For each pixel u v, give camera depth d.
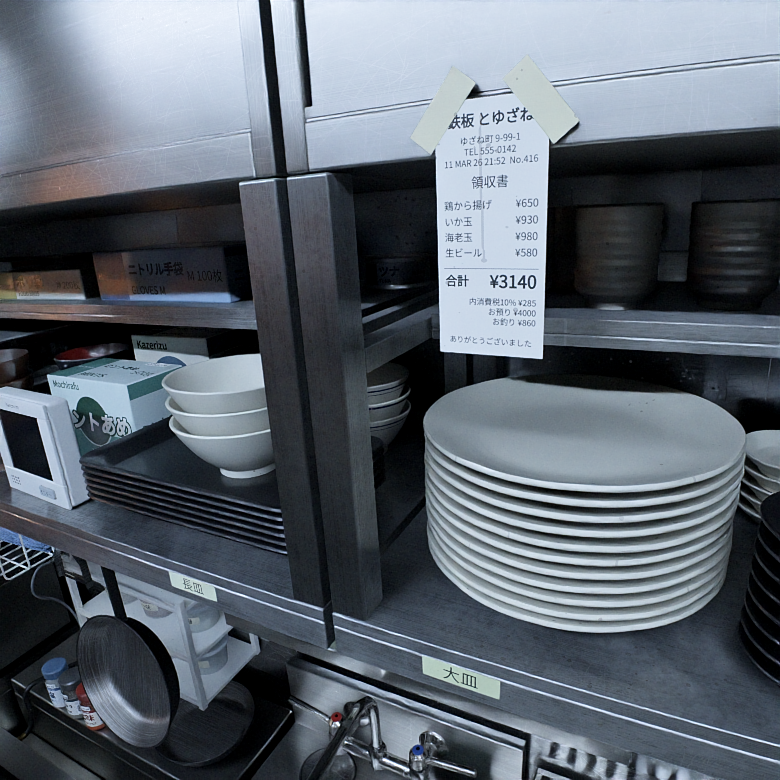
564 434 0.453
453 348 0.318
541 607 0.371
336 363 0.361
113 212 0.813
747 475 0.519
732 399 0.590
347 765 0.985
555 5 0.252
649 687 0.347
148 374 0.693
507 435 0.458
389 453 0.716
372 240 0.729
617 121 0.250
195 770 0.996
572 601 0.360
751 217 0.383
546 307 0.469
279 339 0.377
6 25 0.451
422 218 0.689
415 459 0.695
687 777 0.753
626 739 0.345
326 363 0.365
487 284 0.298
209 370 0.609
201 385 0.596
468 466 0.375
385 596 0.451
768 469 0.475
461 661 0.388
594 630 0.363
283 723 1.090
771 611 0.326
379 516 0.570
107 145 0.402
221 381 0.612
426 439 0.444
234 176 0.355
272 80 0.330
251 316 0.564
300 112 0.321
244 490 0.538
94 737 1.094
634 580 0.366
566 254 0.529
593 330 0.416
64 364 0.802
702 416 0.442
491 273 0.295
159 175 0.384
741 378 0.579
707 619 0.400
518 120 0.266
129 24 0.393
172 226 0.881
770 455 0.510
